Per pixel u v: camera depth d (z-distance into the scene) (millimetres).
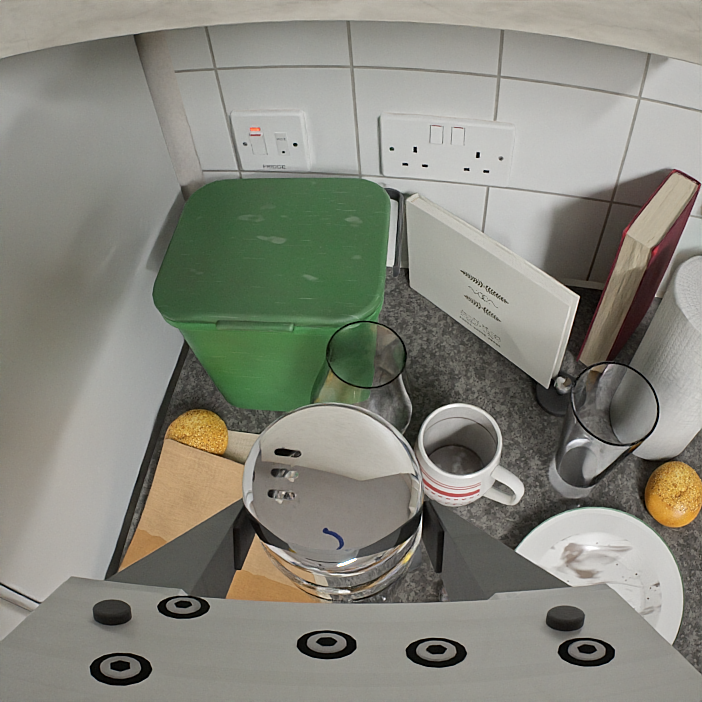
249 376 638
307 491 173
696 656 505
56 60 440
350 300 533
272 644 78
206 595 129
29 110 423
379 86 596
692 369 493
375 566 172
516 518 616
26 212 448
